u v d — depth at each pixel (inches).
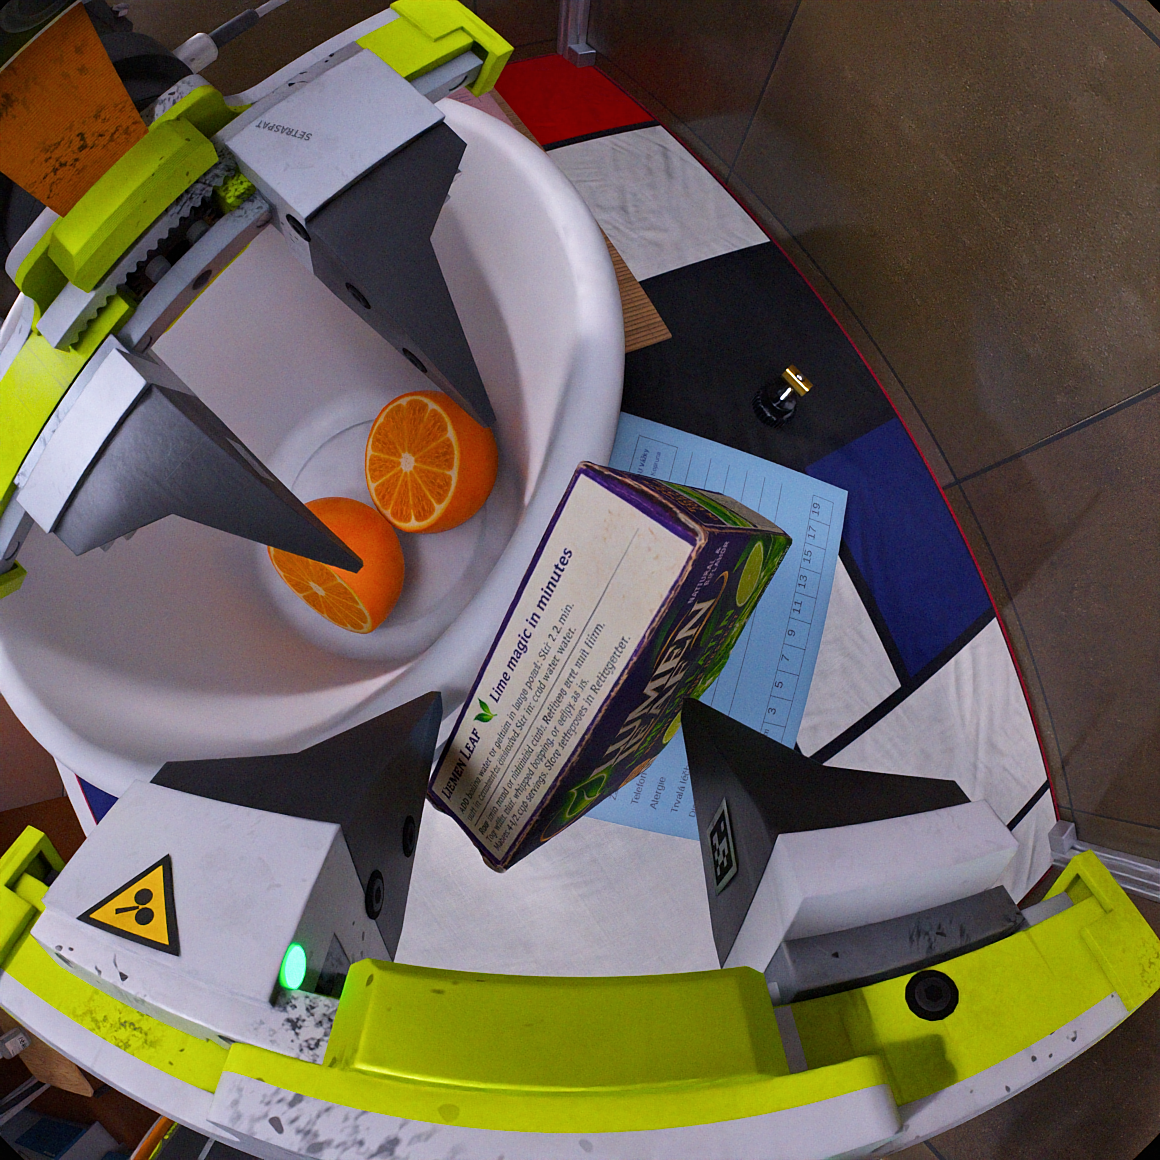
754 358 18.08
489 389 13.71
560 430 5.90
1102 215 6.70
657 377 17.68
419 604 15.86
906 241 13.40
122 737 5.47
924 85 8.74
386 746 3.52
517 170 6.28
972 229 10.84
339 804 2.68
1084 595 12.88
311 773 2.97
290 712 8.18
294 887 2.00
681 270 18.45
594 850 15.41
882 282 15.46
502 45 3.52
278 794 2.67
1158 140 3.83
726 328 18.19
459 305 11.10
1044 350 10.84
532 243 7.01
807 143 14.17
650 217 18.77
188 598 11.05
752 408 17.78
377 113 3.08
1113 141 5.02
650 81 18.36
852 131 12.20
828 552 17.00
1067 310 9.39
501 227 7.59
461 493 13.28
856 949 2.09
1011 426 13.44
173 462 3.32
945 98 8.51
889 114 10.54
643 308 17.88
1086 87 4.61
